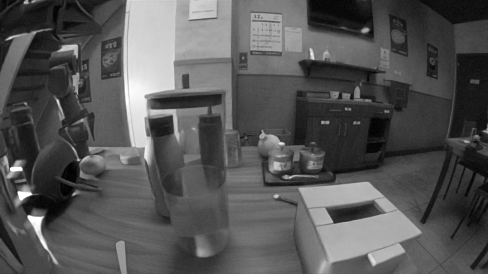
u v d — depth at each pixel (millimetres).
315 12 1649
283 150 485
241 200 365
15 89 994
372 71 1830
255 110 2009
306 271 180
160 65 1213
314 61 1683
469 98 1772
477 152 530
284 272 196
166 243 235
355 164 1865
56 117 1759
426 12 1708
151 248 219
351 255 126
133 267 177
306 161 464
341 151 1800
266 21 1734
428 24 1772
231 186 420
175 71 820
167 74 1238
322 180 421
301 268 200
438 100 2169
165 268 189
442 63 1979
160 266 191
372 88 2031
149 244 226
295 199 366
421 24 1776
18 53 704
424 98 2134
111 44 1622
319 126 1701
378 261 113
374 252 124
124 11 1525
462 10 1211
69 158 268
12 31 86
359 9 1643
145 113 1304
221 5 747
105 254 183
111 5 1434
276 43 1813
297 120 1980
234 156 517
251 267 206
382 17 1757
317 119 1680
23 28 101
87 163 380
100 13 1437
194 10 740
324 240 150
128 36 1111
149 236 243
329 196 223
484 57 1256
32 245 93
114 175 429
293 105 2024
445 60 1964
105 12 1447
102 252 184
